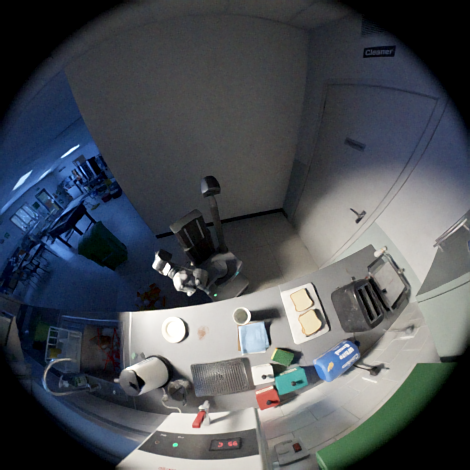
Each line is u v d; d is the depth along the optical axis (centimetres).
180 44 36.6
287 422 16.4
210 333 53.5
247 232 210.0
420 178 27.4
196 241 87.7
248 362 43.4
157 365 36.7
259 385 35.6
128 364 38.8
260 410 26.6
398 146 34.0
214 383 35.9
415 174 29.8
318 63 46.8
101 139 76.7
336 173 97.0
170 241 209.7
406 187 38.3
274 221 221.6
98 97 45.7
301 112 102.8
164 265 54.3
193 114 92.9
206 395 32.2
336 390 22.1
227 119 104.0
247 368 41.6
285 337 49.2
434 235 24.3
